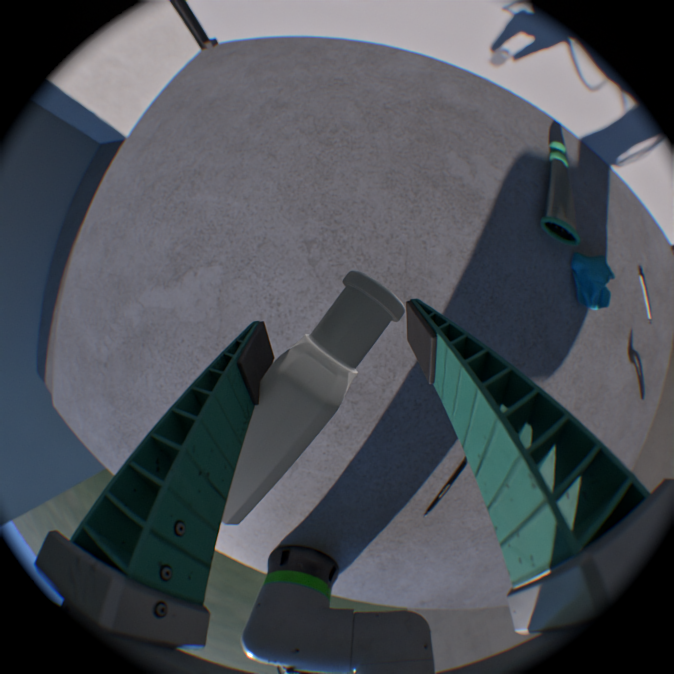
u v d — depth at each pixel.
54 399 0.471
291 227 0.384
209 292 0.400
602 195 0.315
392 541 0.389
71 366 0.450
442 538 0.380
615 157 0.262
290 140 0.378
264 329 0.106
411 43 0.314
